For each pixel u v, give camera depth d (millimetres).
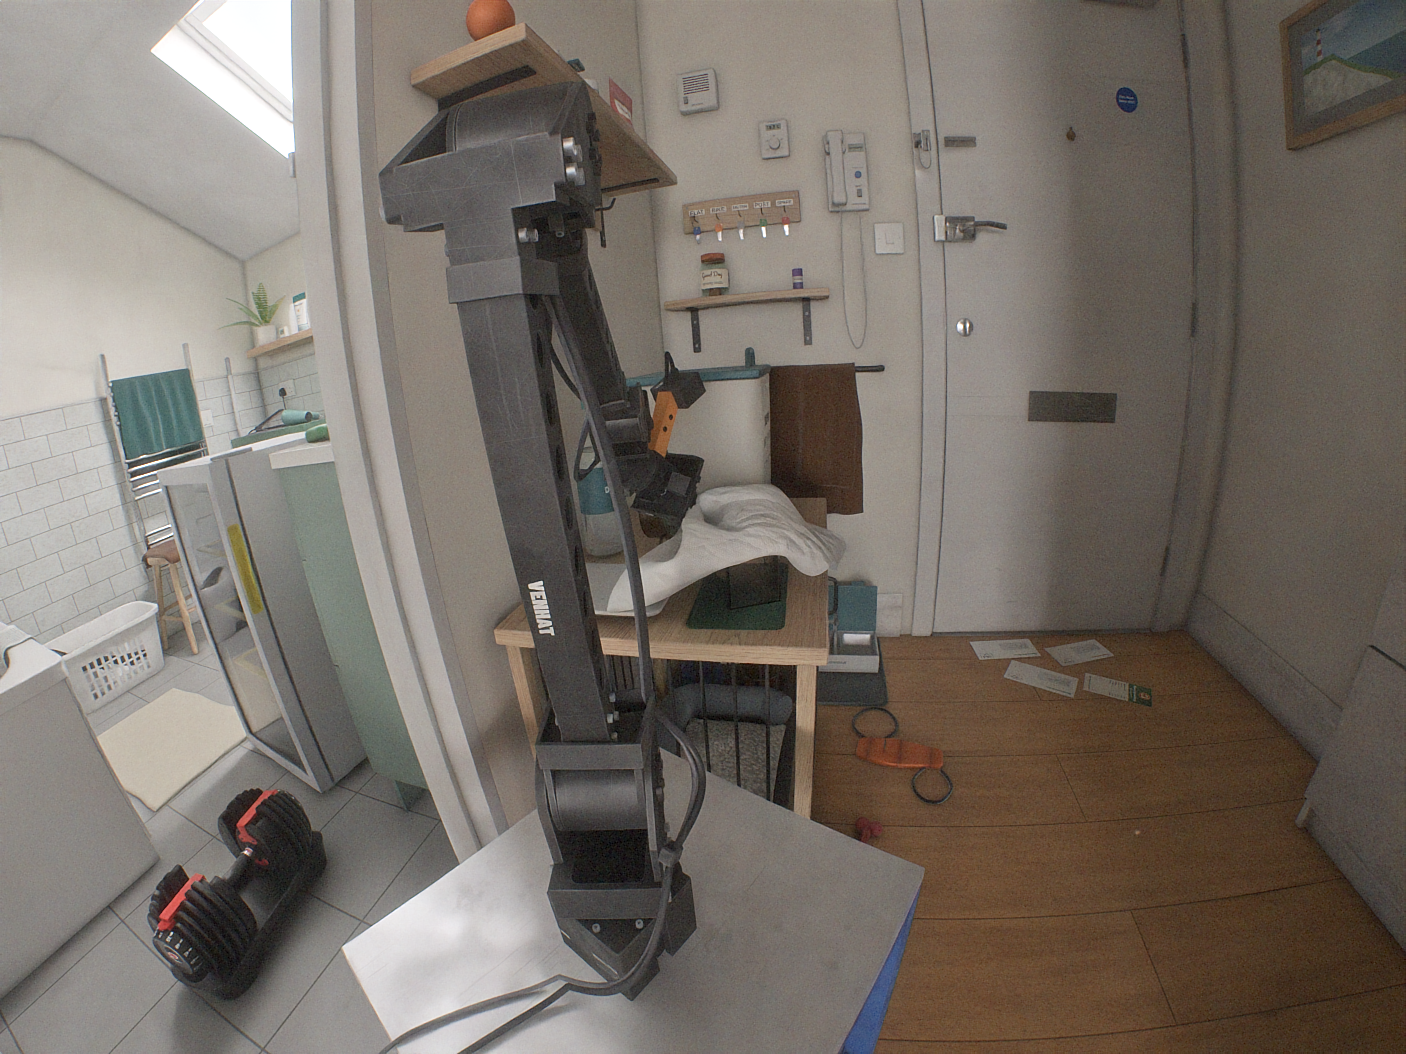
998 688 1398
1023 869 855
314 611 1180
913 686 1475
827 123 1328
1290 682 955
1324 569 870
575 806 342
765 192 1437
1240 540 1206
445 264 653
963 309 1401
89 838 752
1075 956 665
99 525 1774
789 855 463
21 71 912
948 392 1486
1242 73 887
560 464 280
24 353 1380
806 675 661
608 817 344
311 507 920
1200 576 1409
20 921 570
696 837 496
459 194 192
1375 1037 348
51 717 716
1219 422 1259
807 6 1220
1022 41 1099
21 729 650
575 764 335
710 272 1467
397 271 567
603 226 1162
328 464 874
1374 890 501
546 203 201
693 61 1350
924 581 1664
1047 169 1206
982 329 1404
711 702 1325
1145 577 1470
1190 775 933
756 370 955
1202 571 1399
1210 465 1305
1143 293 1229
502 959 374
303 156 498
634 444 686
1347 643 784
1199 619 1387
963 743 1221
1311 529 916
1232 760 927
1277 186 882
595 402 277
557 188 197
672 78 1381
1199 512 1356
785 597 769
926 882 882
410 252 585
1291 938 531
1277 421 1026
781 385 1533
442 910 417
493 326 218
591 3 1023
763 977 352
